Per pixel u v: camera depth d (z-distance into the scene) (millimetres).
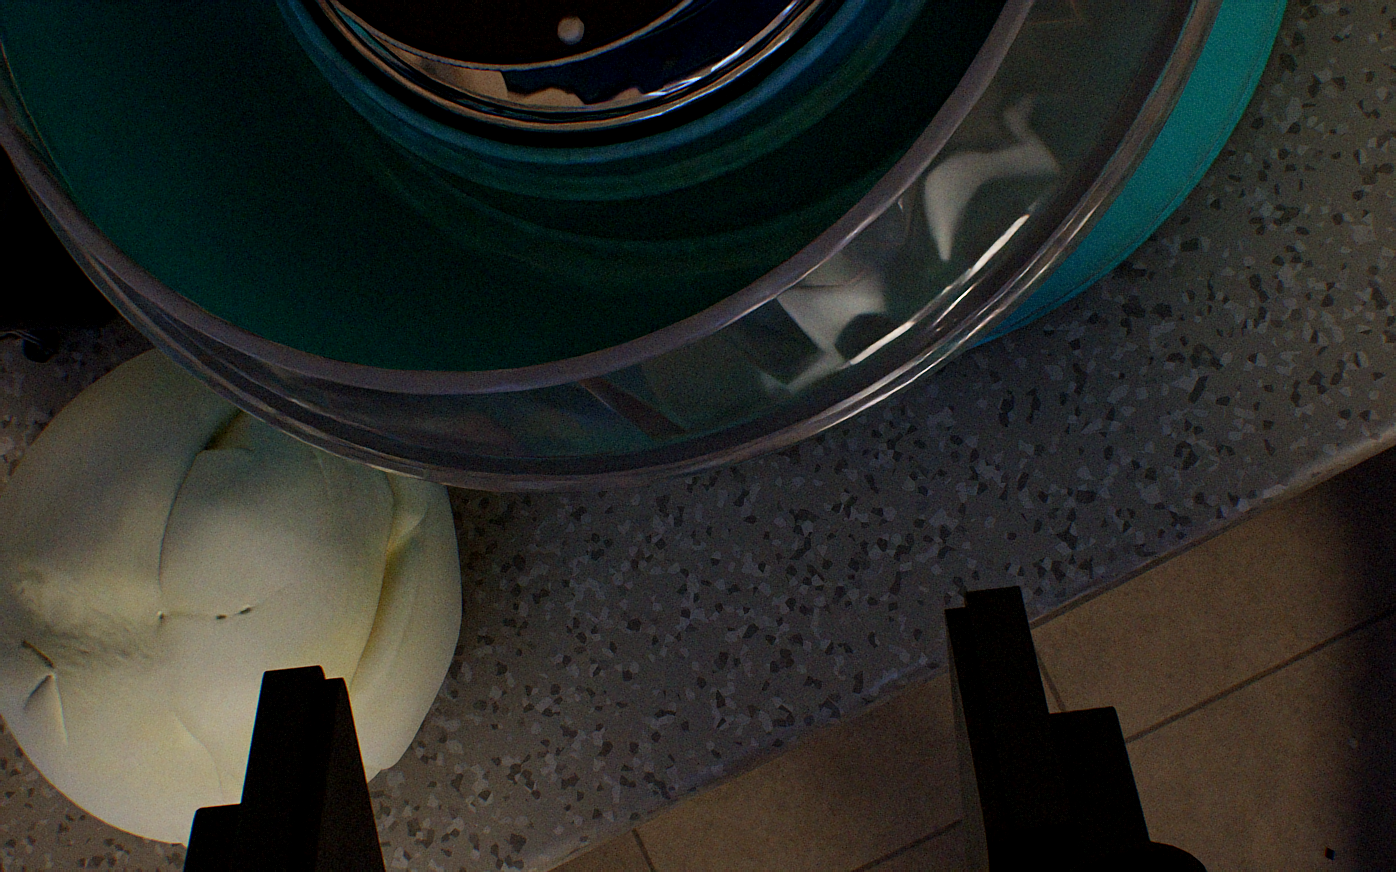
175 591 606
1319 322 621
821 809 1628
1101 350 637
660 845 1662
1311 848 1535
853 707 660
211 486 609
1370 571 1521
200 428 616
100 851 728
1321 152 619
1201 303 629
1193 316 630
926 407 651
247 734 617
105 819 644
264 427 618
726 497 668
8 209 661
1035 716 257
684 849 1657
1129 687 1567
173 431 615
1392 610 1517
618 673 678
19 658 623
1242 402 627
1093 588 641
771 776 1638
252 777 261
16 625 625
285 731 267
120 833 726
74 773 628
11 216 662
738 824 1645
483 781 691
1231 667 1547
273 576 609
